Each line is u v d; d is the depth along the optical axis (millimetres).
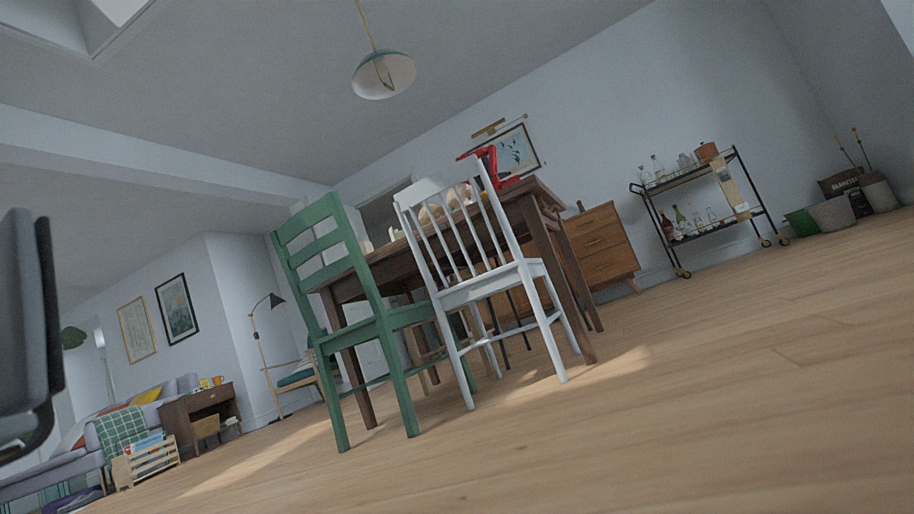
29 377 808
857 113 2865
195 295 4595
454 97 3975
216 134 3208
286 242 1678
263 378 4528
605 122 3776
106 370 8086
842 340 880
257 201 3990
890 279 1204
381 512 872
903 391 618
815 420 617
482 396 1673
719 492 531
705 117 3482
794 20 3092
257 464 2072
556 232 2243
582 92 3851
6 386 842
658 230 3539
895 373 675
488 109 4192
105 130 2767
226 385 4091
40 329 843
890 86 2522
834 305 1140
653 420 821
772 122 3312
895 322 880
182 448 4641
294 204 4362
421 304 1723
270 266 5238
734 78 3407
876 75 2585
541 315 1439
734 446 623
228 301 4506
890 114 2606
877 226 2299
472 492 802
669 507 537
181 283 4671
